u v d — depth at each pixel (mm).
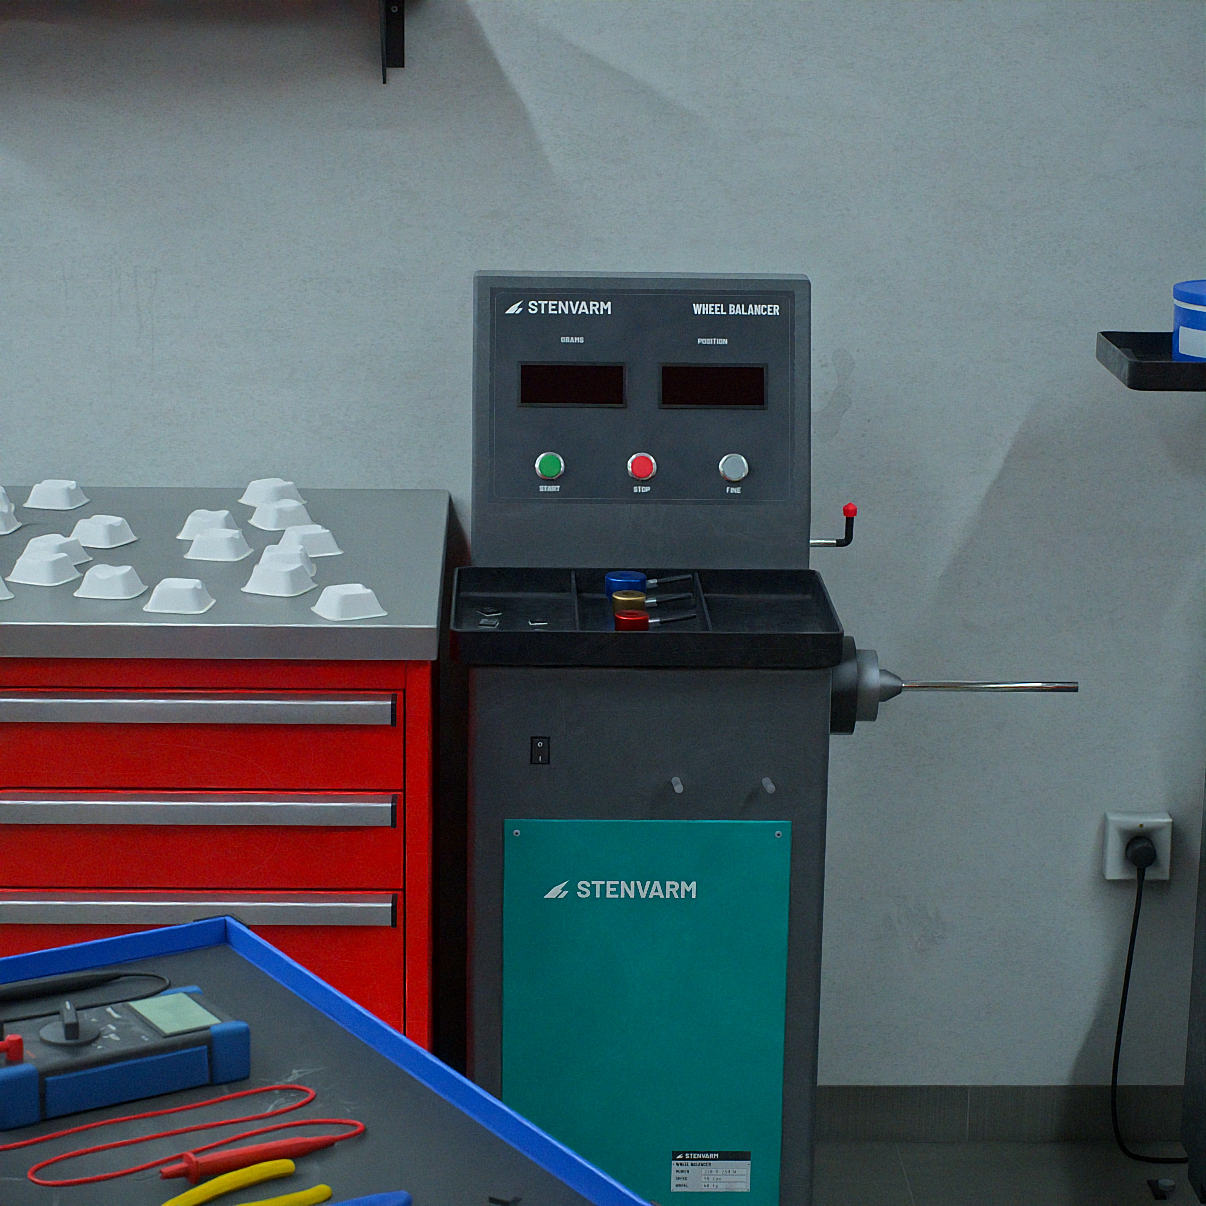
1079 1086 4082
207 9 3707
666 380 3633
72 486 3733
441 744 3943
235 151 3750
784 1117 3513
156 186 3758
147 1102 2045
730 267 3804
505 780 3403
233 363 3814
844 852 3996
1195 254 3817
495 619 3512
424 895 3307
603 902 3438
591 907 3439
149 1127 2005
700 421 3635
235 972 2279
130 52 3717
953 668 3939
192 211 3766
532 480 3624
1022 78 3757
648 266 3800
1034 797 3985
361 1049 2140
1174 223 3807
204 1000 2119
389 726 3259
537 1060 3482
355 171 3761
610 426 3631
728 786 3413
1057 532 3899
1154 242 3812
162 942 2312
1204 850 3867
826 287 3814
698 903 3441
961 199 3792
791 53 3742
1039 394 3855
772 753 3405
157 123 3739
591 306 3638
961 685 3595
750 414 3637
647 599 3492
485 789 3405
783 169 3776
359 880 3300
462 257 3791
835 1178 3980
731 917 3447
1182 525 3902
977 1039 4066
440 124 3750
